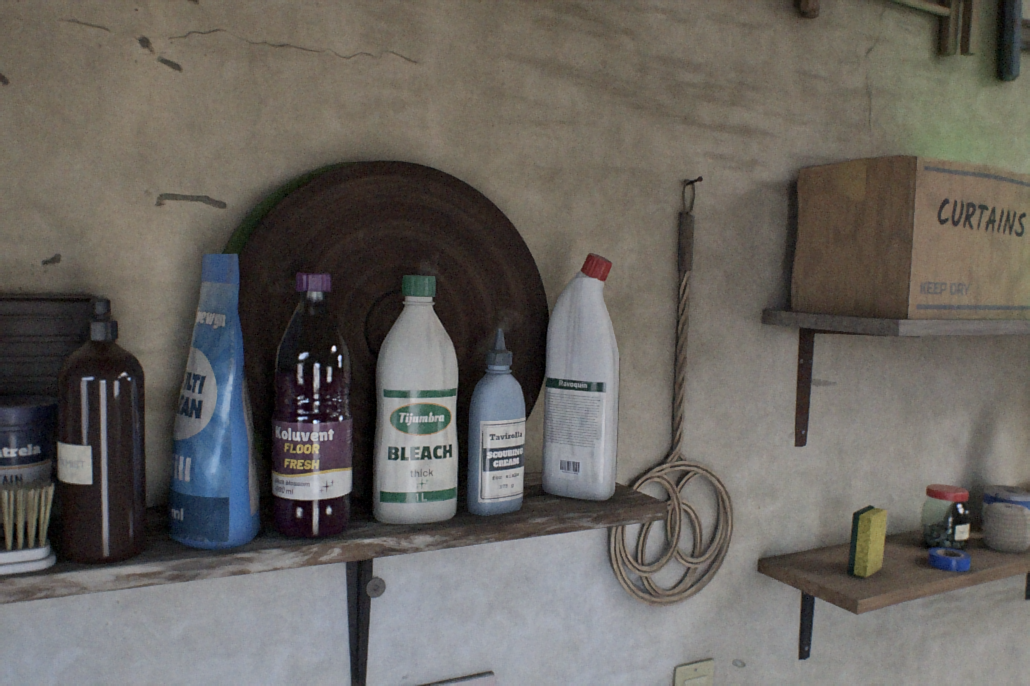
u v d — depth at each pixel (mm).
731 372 1327
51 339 885
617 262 1214
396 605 1104
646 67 1208
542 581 1203
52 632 921
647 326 1247
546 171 1149
